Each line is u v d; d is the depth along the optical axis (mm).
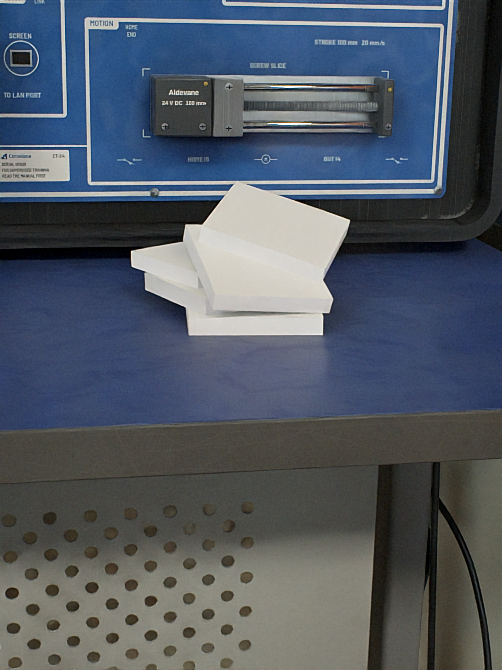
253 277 651
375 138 851
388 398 546
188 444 511
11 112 800
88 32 794
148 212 839
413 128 854
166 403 533
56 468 503
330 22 822
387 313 701
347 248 891
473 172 874
